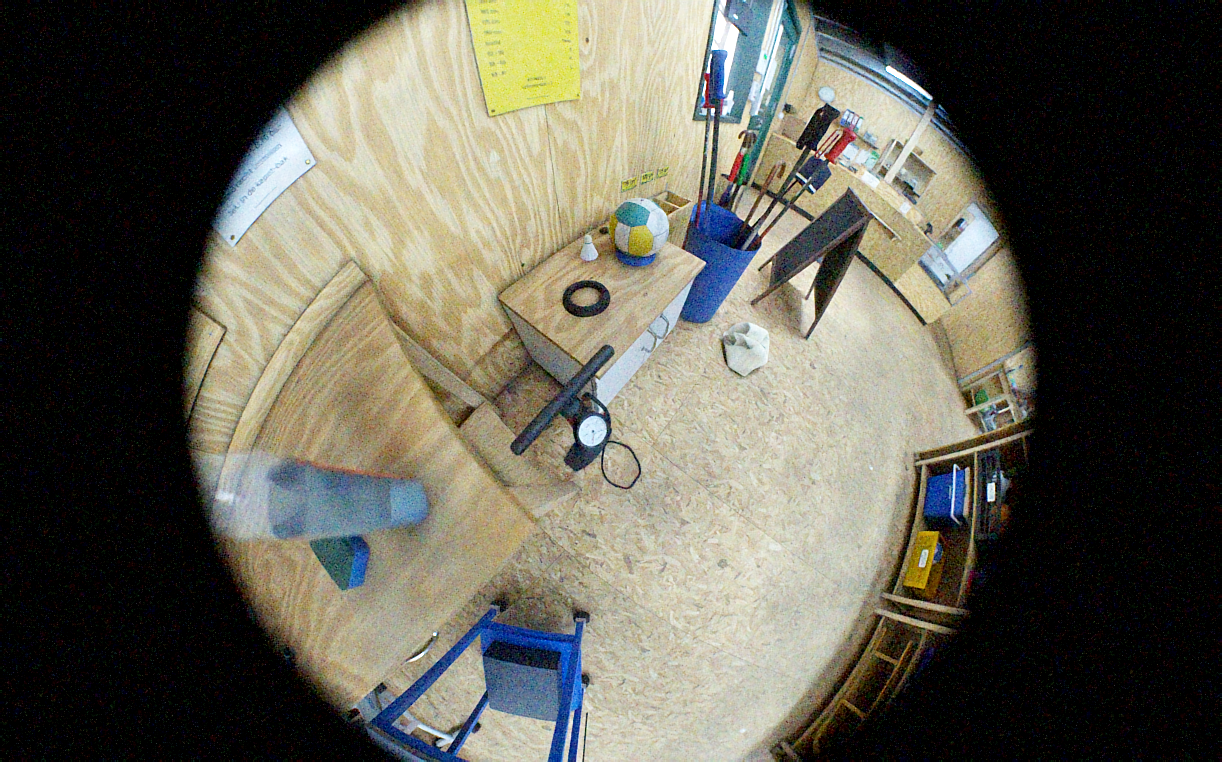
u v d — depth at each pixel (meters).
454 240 0.469
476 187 0.413
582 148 0.538
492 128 0.323
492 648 0.447
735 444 1.013
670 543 0.845
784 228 1.889
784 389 1.127
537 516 0.390
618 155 0.656
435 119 0.223
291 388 0.225
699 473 0.963
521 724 0.395
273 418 0.196
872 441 0.986
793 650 0.544
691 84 0.529
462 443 0.214
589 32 0.212
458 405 0.871
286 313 0.196
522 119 0.350
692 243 0.887
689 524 0.876
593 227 0.864
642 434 1.033
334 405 0.218
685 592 0.752
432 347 0.613
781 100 1.110
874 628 0.459
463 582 0.156
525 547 0.827
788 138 1.589
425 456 0.203
